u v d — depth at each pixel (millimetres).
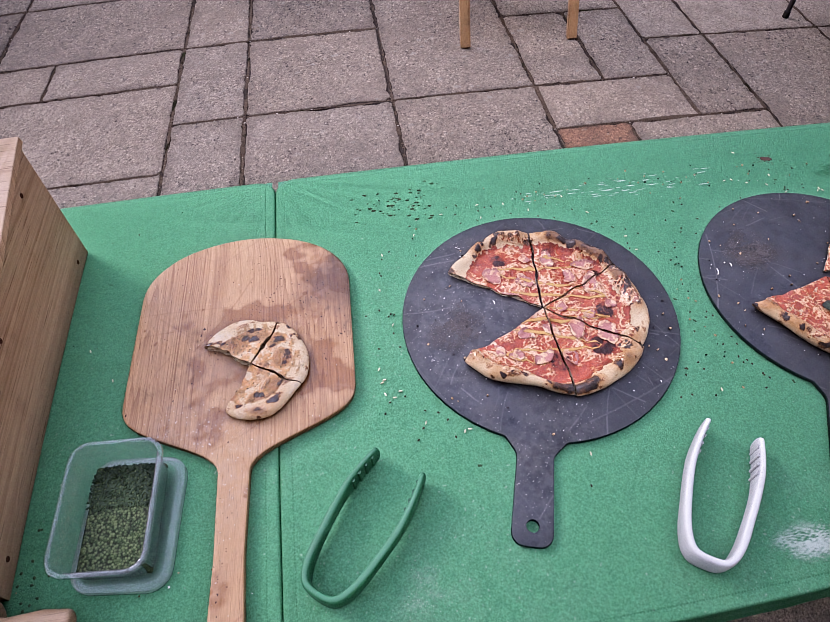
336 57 2630
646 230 936
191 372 780
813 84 2463
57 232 840
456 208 972
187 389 764
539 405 747
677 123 2302
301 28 2794
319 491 694
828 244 902
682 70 2529
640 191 990
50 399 765
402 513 677
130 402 755
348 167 2174
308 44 2704
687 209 963
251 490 696
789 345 792
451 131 2290
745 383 768
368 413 753
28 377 722
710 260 886
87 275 902
